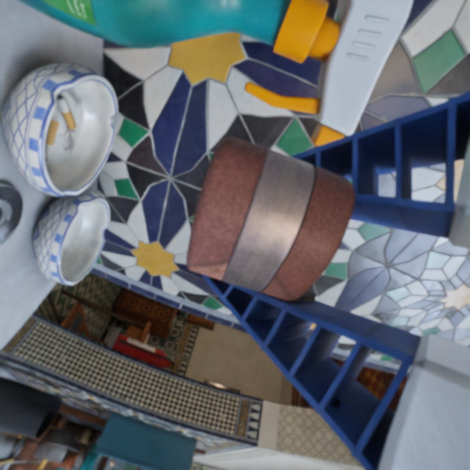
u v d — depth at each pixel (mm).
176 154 278
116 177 310
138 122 260
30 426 1166
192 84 227
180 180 298
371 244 304
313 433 1473
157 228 352
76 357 1390
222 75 218
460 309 347
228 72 215
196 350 3809
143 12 114
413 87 192
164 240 364
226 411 1466
